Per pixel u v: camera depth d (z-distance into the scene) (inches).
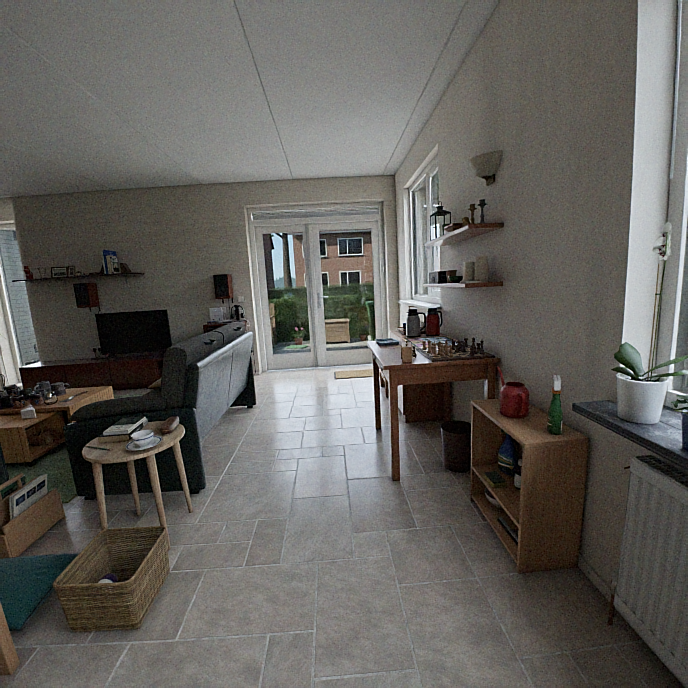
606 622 46.78
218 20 71.52
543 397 65.11
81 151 130.99
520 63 64.60
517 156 68.37
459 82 93.50
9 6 62.66
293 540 67.08
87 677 43.13
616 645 43.63
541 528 54.84
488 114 78.81
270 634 48.45
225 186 183.41
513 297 73.80
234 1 67.15
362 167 171.68
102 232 184.29
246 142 134.35
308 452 103.17
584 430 54.46
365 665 43.63
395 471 85.24
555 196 57.87
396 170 179.03
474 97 85.21
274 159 154.21
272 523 72.35
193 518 75.10
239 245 188.67
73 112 102.85
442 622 48.80
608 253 47.53
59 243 184.14
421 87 102.16
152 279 189.49
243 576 58.91
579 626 46.59
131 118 109.52
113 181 168.20
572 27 50.41
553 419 54.05
